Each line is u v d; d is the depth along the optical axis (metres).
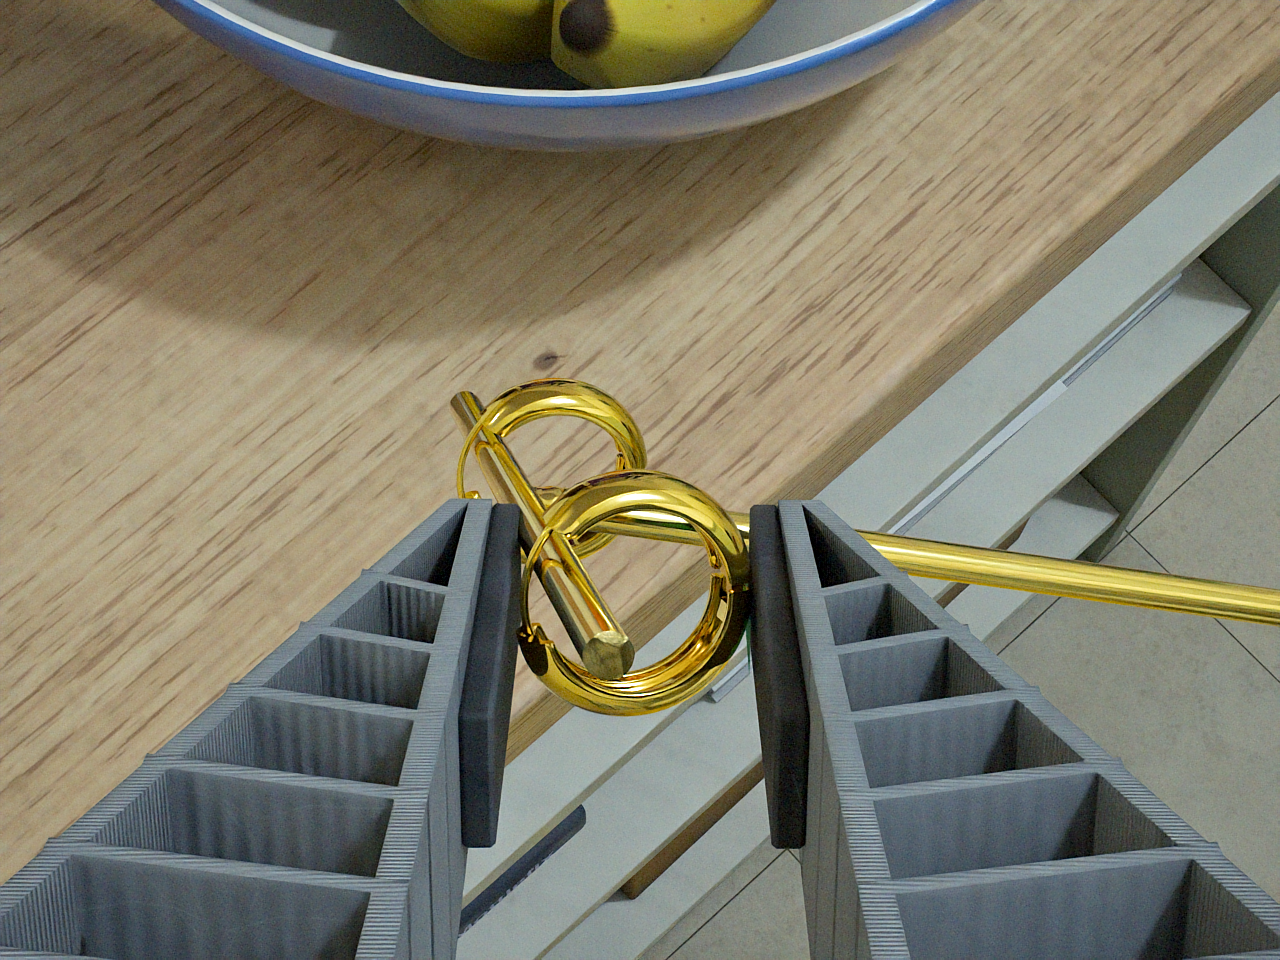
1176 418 1.187
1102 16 0.512
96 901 0.102
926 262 0.491
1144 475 1.268
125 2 0.512
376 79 0.392
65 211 0.494
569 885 0.953
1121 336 1.033
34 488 0.472
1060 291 0.785
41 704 0.456
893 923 0.096
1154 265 0.789
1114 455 1.282
